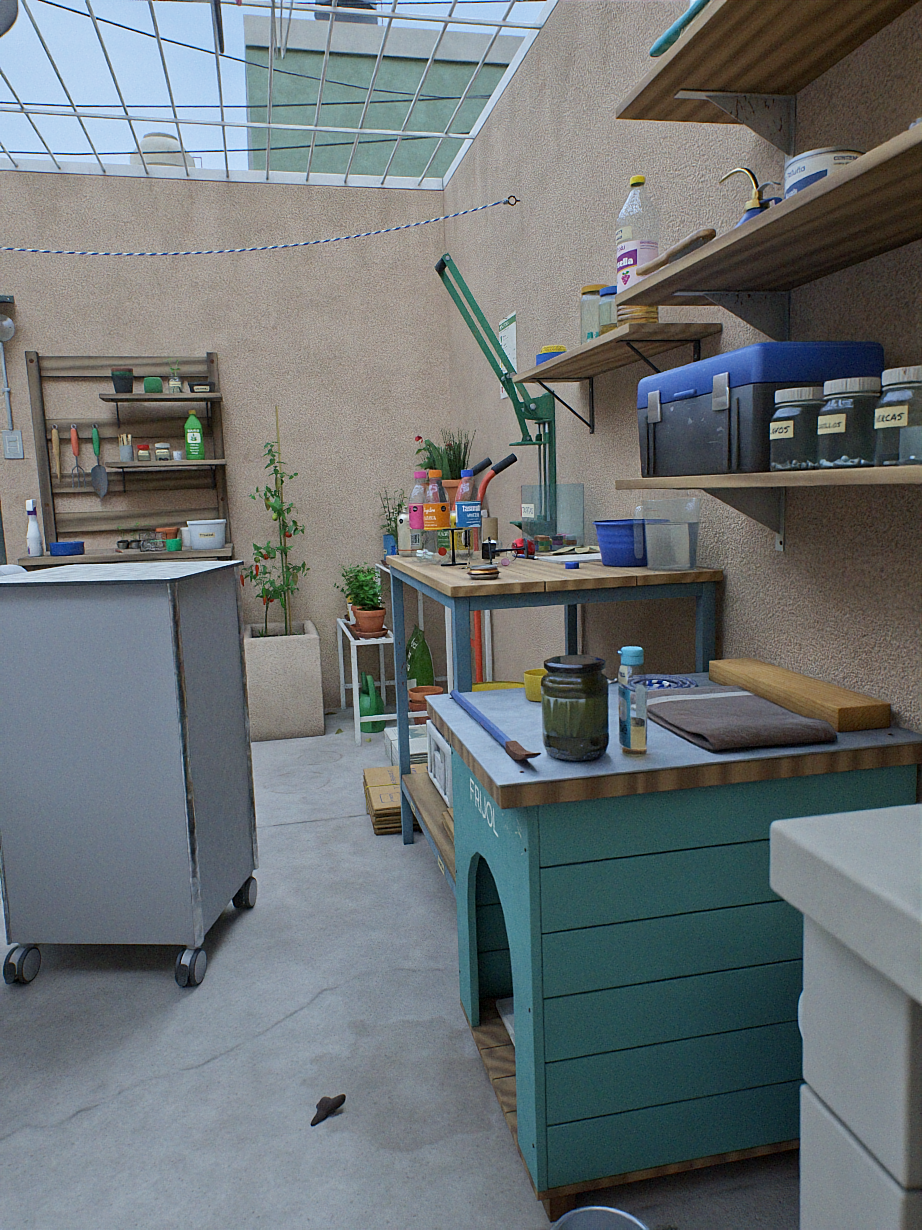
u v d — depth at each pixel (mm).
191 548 3700
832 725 1319
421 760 3147
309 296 3981
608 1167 1259
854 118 1359
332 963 1957
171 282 3852
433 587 1840
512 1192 1317
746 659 1671
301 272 3961
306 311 3986
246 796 2197
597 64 2280
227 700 2078
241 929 2125
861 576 1400
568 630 2612
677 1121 1274
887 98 1291
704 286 1473
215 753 1998
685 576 1776
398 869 2422
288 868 2456
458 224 3807
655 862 1215
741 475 1221
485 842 1410
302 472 4072
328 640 4197
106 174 3747
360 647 4235
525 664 3237
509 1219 1270
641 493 2170
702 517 1882
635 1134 1262
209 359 3878
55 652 1821
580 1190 1255
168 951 2038
